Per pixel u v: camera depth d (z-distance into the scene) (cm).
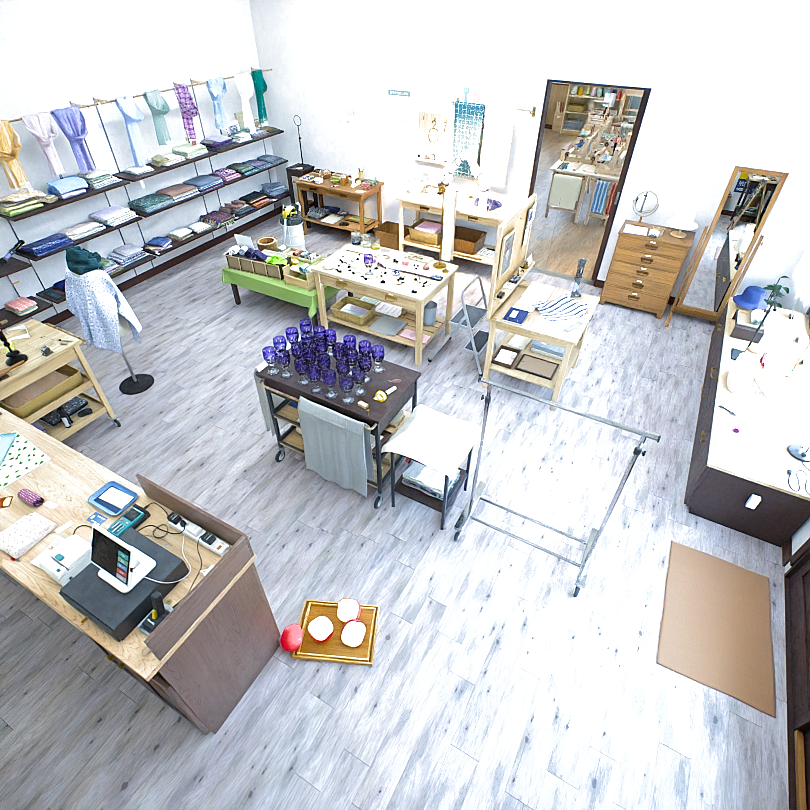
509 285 404.3
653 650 278.9
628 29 446.8
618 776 235.3
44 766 237.2
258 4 601.6
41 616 291.9
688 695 261.7
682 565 318.0
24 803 226.7
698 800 228.6
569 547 328.3
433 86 557.1
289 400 334.4
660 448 396.4
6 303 474.3
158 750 242.3
